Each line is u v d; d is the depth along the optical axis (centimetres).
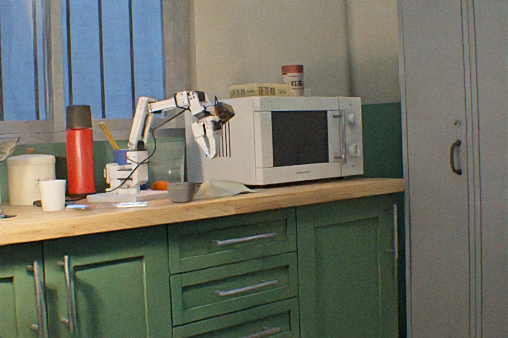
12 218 163.0
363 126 305.9
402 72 243.9
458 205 231.4
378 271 239.9
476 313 228.5
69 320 160.0
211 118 186.2
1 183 207.7
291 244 212.0
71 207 176.8
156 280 180.7
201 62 256.7
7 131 213.9
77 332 166.8
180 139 250.6
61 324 163.2
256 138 219.6
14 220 158.7
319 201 213.8
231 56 265.8
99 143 229.5
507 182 218.4
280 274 210.2
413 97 241.4
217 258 193.7
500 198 220.4
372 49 300.2
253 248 202.2
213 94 260.4
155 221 175.6
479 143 224.7
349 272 230.4
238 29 268.0
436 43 233.6
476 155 225.7
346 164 243.8
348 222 229.9
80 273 167.4
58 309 162.7
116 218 168.3
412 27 239.8
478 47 222.7
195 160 241.0
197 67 255.5
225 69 264.0
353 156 246.2
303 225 215.2
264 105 218.9
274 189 217.9
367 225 236.2
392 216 243.7
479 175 225.4
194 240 189.6
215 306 193.3
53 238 157.9
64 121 226.6
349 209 228.9
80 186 210.2
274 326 208.8
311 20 293.8
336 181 240.5
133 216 171.4
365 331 236.1
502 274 221.2
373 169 303.4
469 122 226.8
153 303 180.1
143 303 179.1
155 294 180.5
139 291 178.3
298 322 214.2
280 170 223.5
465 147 228.4
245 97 222.2
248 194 204.0
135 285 177.5
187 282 187.1
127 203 179.1
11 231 151.0
